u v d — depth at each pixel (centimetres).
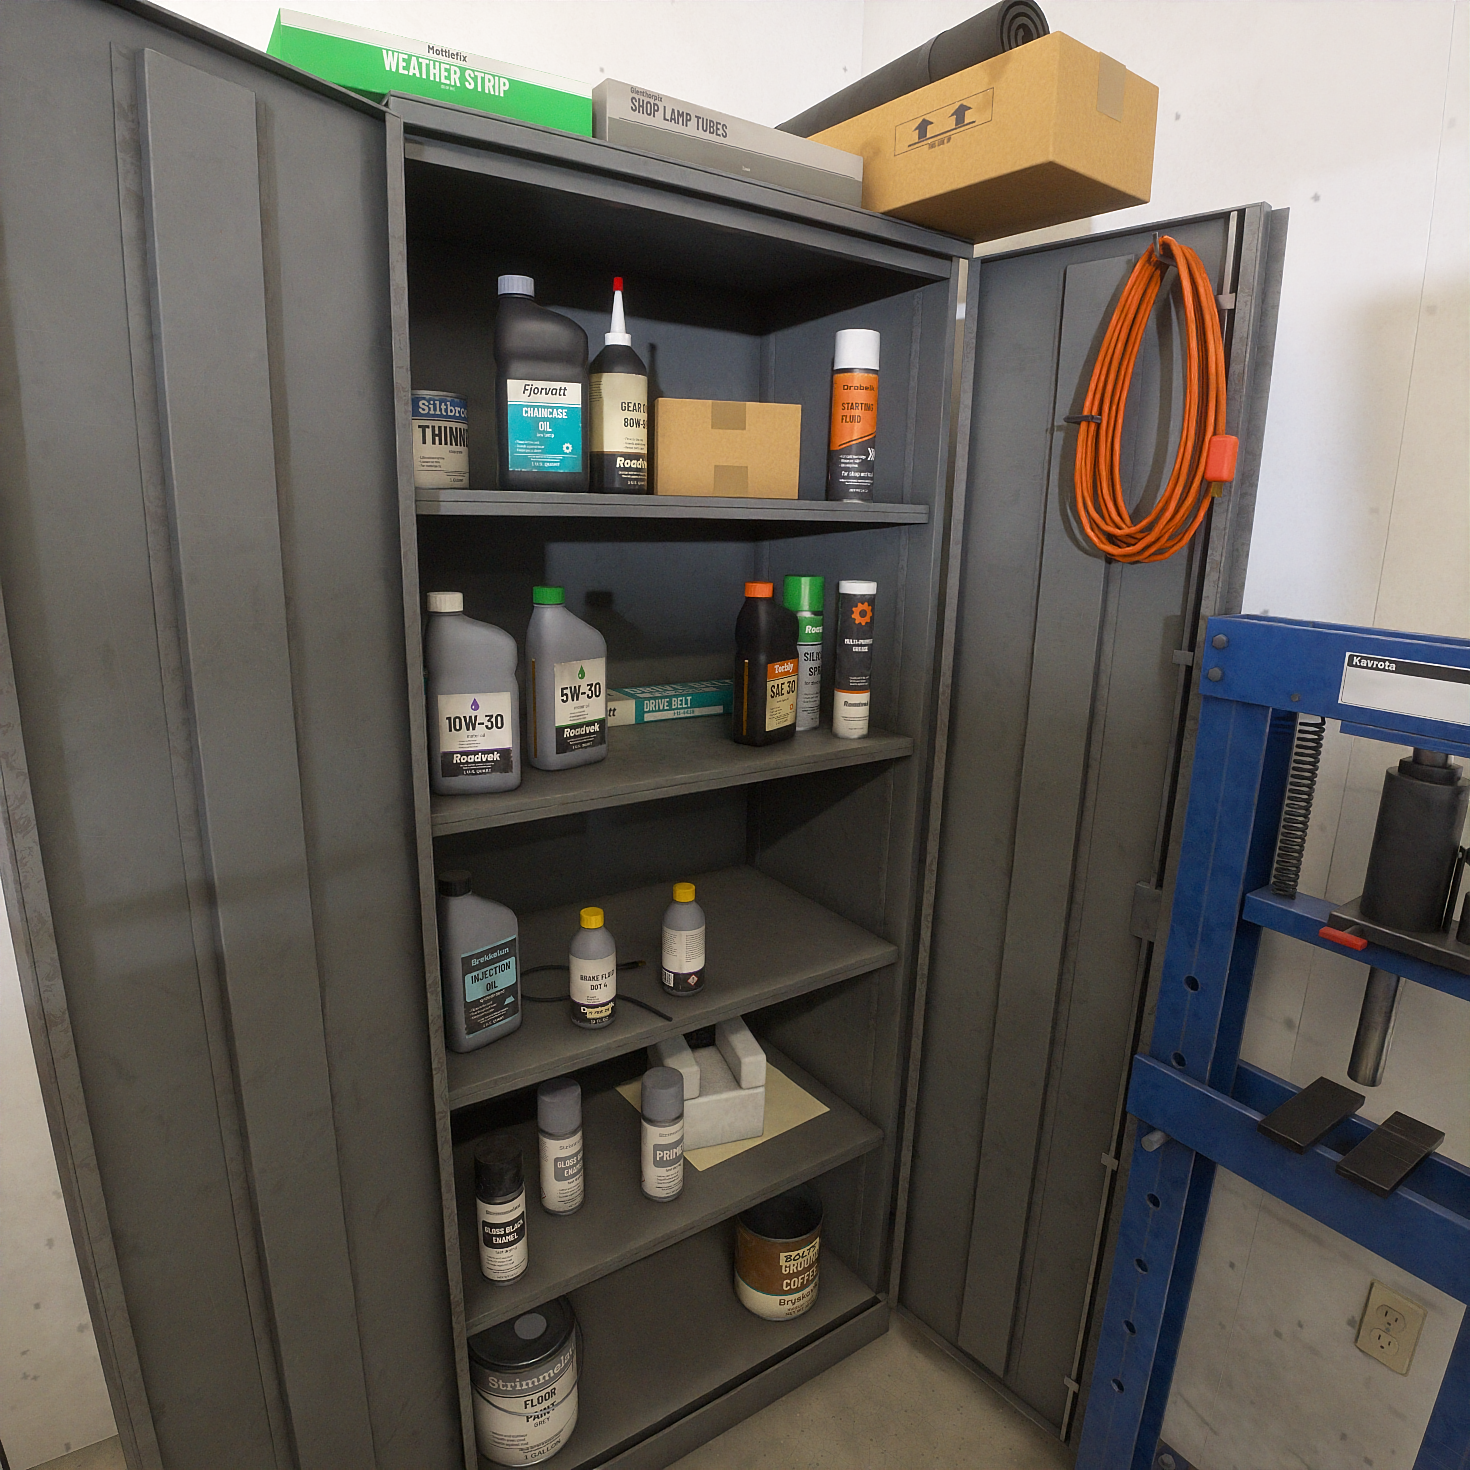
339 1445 94.6
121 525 66.3
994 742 133.6
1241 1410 133.3
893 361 137.9
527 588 148.8
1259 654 94.2
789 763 130.0
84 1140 67.2
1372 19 100.6
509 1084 114.8
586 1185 144.4
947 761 140.5
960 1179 148.9
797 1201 170.7
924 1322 159.2
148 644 69.3
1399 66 99.2
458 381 136.1
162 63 62.4
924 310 131.8
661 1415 141.4
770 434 128.0
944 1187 151.8
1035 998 132.0
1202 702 101.0
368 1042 94.3
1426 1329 111.0
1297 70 108.1
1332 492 111.6
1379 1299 115.0
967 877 140.3
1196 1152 114.2
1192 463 103.0
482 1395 128.0
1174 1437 143.4
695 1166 149.4
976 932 140.3
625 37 142.1
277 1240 84.8
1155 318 108.0
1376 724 85.7
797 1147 154.7
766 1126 159.8
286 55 78.3
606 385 115.4
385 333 84.9
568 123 92.5
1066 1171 133.1
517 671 150.7
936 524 135.1
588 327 145.6
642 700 147.9
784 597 143.7
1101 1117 127.6
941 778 139.5
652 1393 145.2
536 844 159.0
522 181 92.6
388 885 94.2
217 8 112.0
